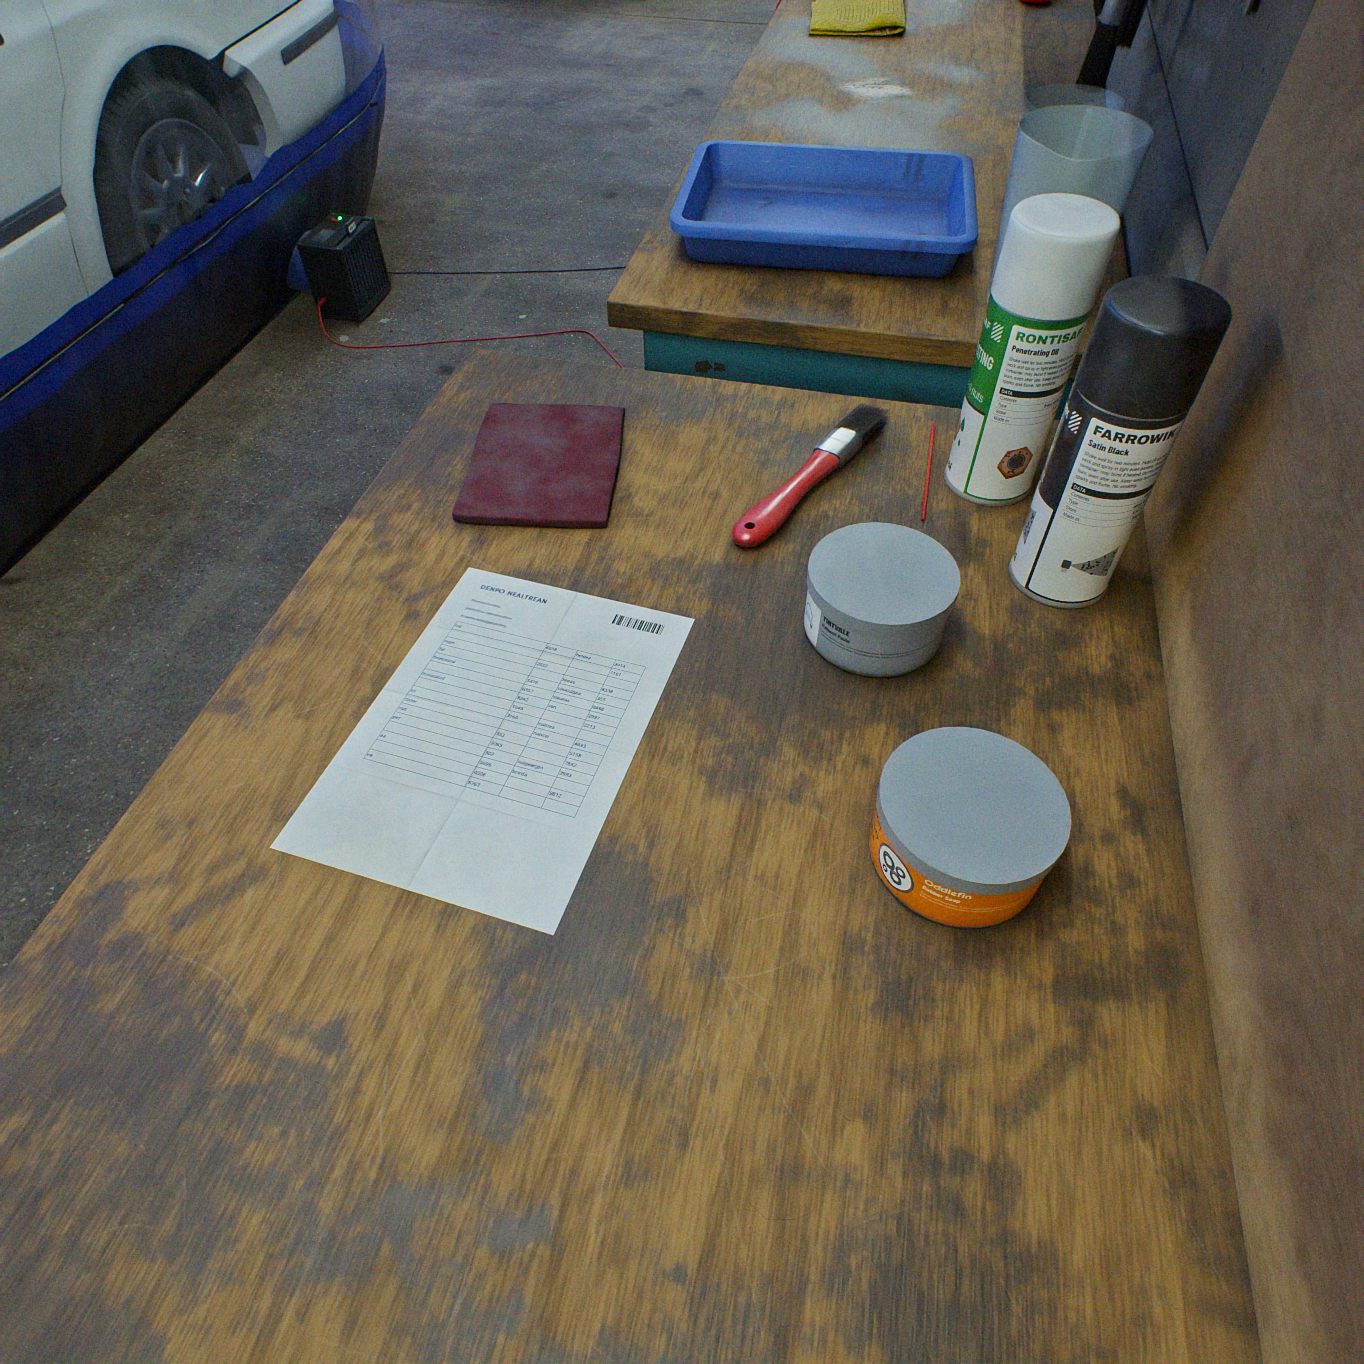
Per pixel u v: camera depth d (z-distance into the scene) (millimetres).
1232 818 464
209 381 2469
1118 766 548
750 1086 431
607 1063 438
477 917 487
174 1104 429
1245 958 427
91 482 2151
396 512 705
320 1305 379
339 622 629
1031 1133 418
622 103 3795
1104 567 609
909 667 589
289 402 2406
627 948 475
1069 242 560
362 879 502
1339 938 358
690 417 785
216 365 2481
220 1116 425
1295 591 441
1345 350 436
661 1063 438
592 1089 431
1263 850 427
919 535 606
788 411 790
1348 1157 333
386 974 468
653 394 808
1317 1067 359
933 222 1014
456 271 2870
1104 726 567
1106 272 944
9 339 1986
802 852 511
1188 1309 377
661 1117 423
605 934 481
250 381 2470
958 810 468
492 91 3887
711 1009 455
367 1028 450
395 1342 371
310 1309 378
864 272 944
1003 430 658
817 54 1389
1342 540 407
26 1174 412
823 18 1457
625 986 463
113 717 1730
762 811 529
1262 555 483
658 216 1039
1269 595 466
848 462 743
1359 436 409
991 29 1453
